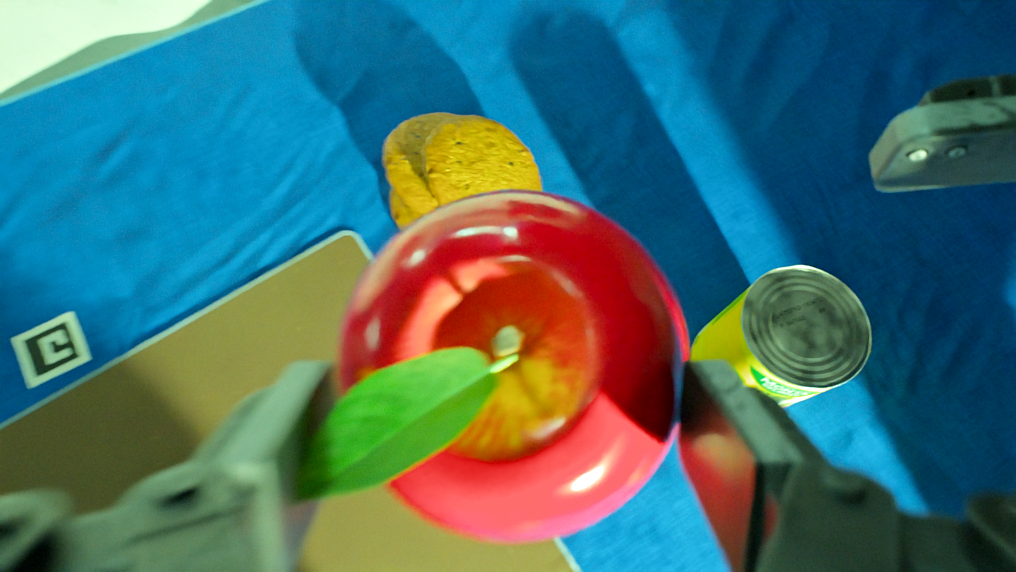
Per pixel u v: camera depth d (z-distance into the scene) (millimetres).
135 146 533
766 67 582
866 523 76
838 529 75
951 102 119
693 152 549
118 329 479
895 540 73
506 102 560
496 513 120
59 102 545
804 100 571
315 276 496
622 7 601
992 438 473
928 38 600
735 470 97
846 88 577
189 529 76
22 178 519
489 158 468
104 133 536
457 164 455
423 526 437
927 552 78
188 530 75
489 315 133
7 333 475
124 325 480
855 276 514
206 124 542
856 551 71
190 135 538
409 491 125
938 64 590
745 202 534
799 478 84
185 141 536
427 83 564
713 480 108
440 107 556
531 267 124
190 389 463
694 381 118
